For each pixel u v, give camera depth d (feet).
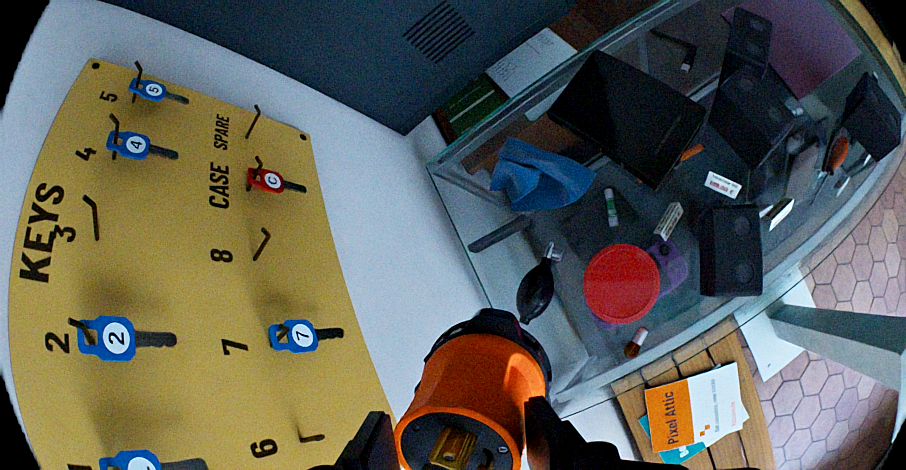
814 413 2.198
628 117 1.328
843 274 2.288
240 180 0.816
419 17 1.386
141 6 0.606
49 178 0.278
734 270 0.875
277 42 1.168
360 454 0.256
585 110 1.441
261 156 0.933
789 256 0.979
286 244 0.861
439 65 1.728
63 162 0.320
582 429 1.908
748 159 1.053
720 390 2.121
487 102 2.635
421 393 0.421
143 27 0.652
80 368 0.255
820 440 1.980
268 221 0.843
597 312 1.155
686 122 1.182
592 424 2.097
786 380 2.627
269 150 0.978
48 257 0.254
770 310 2.922
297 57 1.293
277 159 0.993
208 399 0.465
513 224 1.598
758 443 1.788
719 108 1.028
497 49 1.764
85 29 0.379
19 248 0.177
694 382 2.272
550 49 2.413
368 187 1.483
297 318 0.766
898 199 1.505
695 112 1.159
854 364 1.036
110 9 0.484
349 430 0.694
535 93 1.803
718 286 0.902
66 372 0.222
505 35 1.681
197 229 0.629
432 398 0.372
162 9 0.692
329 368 0.761
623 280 1.119
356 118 1.751
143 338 0.370
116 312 0.374
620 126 1.347
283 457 0.520
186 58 0.832
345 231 1.192
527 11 1.557
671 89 1.222
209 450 0.404
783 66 0.944
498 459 0.338
